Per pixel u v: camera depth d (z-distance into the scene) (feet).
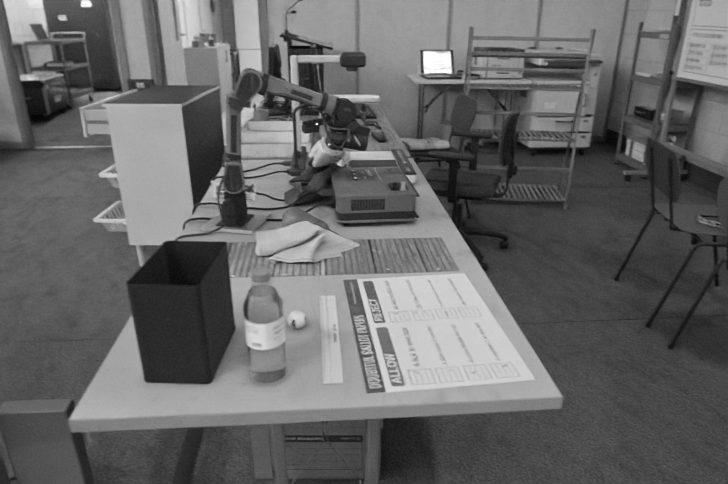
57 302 8.620
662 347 7.580
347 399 2.944
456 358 3.292
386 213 5.249
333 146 5.241
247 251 4.726
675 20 13.872
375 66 18.038
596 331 7.957
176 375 3.031
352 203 5.160
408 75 17.705
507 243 10.628
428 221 5.439
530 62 17.163
